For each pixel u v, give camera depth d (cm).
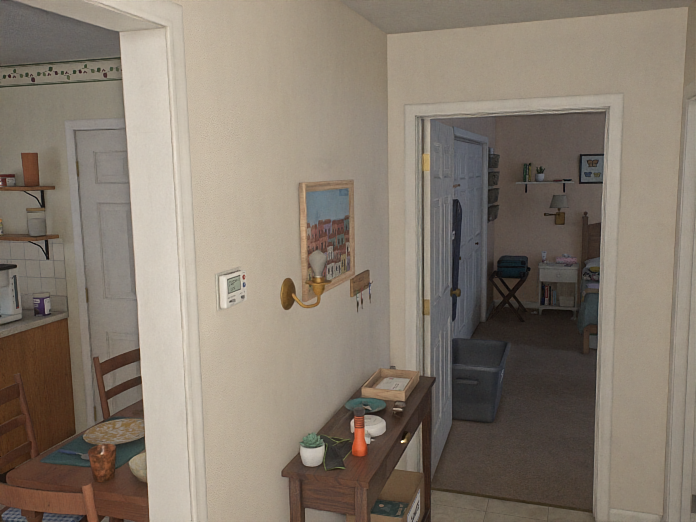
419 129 340.5
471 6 280.4
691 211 285.7
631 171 307.4
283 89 216.5
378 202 327.5
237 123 187.3
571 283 809.6
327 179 257.8
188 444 167.3
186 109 160.0
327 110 255.9
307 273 233.7
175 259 160.6
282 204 218.0
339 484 211.0
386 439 240.3
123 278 405.3
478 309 745.1
